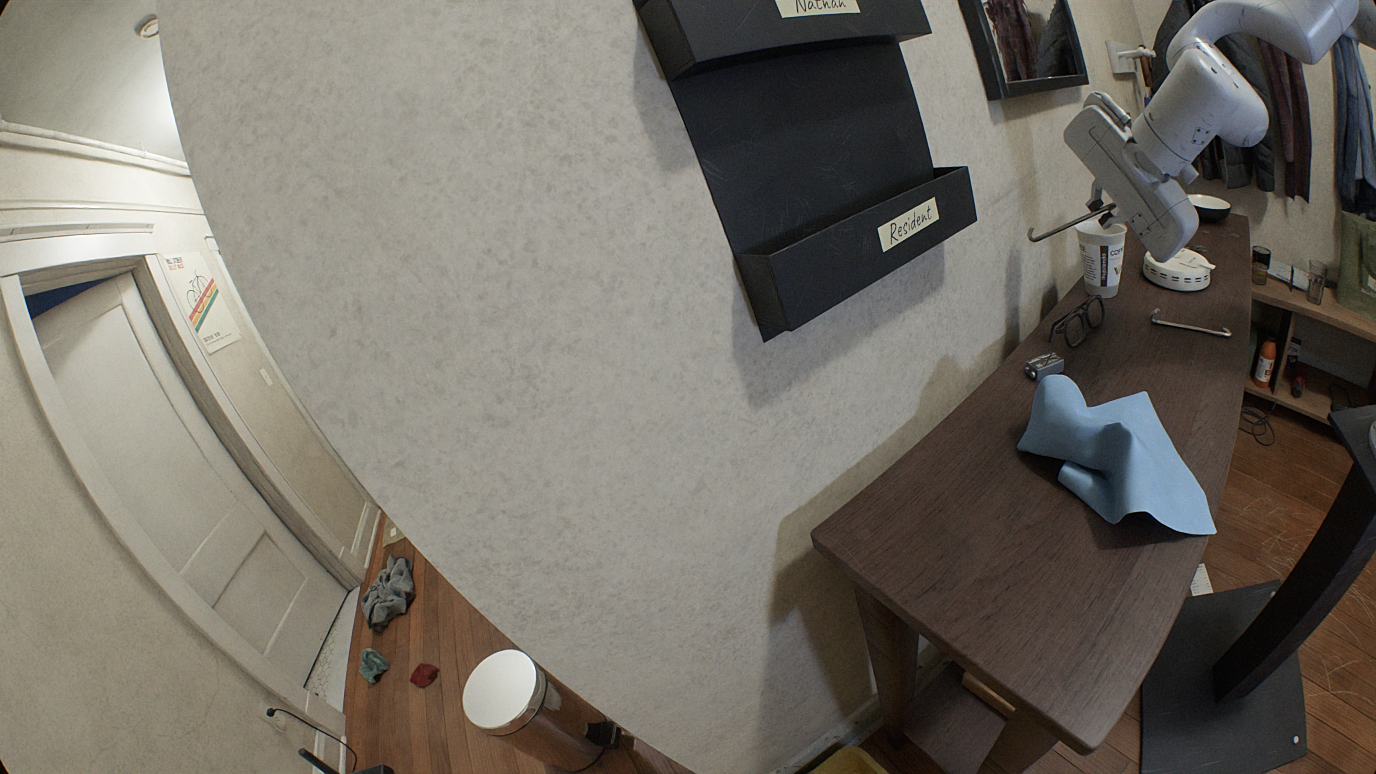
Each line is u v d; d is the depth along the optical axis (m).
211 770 0.472
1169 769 0.346
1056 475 0.345
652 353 0.347
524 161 0.266
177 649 0.640
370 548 2.231
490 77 0.237
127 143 0.832
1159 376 0.362
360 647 1.532
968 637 0.269
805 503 0.475
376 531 2.411
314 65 0.180
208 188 0.169
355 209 0.226
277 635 1.358
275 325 0.219
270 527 1.586
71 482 0.461
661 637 0.443
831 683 0.662
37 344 0.378
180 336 1.250
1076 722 0.175
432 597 1.715
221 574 1.206
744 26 0.252
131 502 0.867
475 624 1.506
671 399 0.366
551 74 0.254
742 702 0.557
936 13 0.373
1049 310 0.649
